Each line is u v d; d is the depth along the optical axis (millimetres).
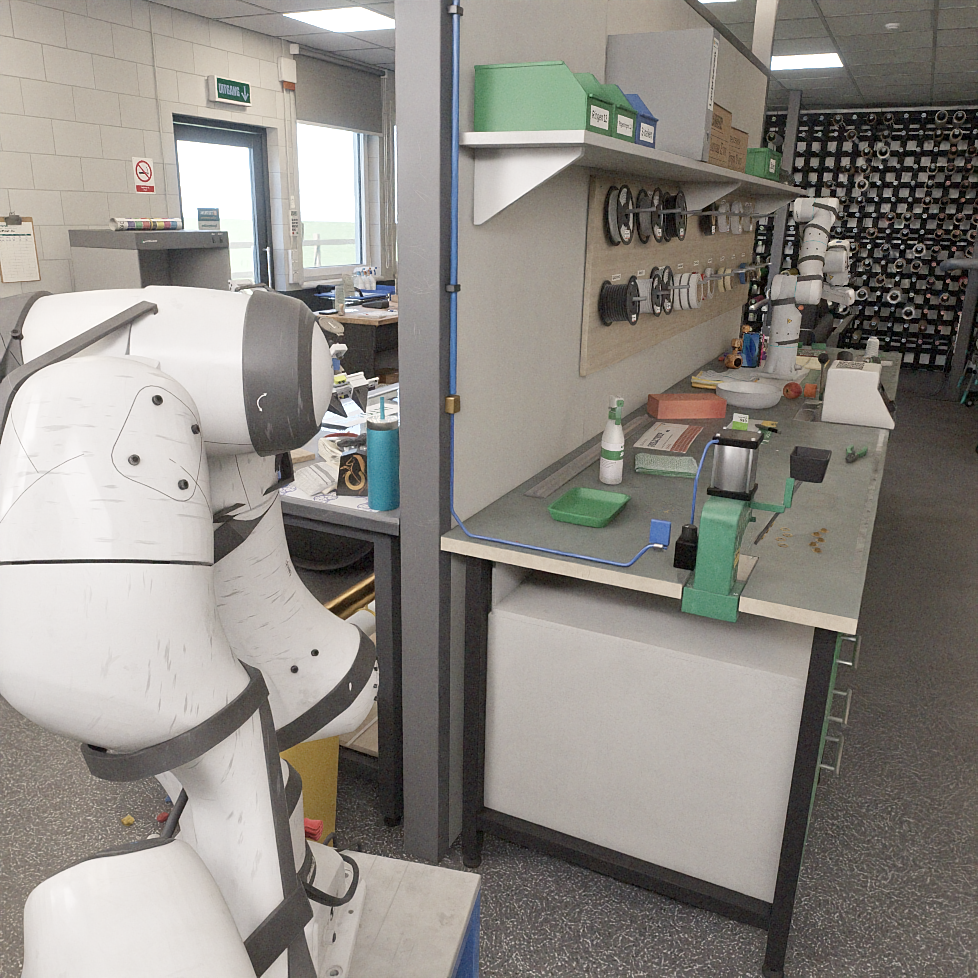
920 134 8384
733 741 1772
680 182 3159
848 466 2468
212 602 453
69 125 4651
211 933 380
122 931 363
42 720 411
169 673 419
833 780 2498
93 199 4854
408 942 906
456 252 1709
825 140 9228
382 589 2062
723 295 4195
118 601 401
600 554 1788
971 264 7210
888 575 3954
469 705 2000
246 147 6029
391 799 2238
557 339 2344
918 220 9098
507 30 1811
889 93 7941
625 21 2446
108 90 4834
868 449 2656
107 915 367
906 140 8906
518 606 1958
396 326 5195
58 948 364
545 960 1875
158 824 2262
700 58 2237
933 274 9122
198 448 454
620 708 1869
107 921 365
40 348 486
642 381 3190
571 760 1963
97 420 413
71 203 4733
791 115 7908
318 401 535
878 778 2512
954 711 2865
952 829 2307
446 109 1630
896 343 9503
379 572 2052
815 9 4819
